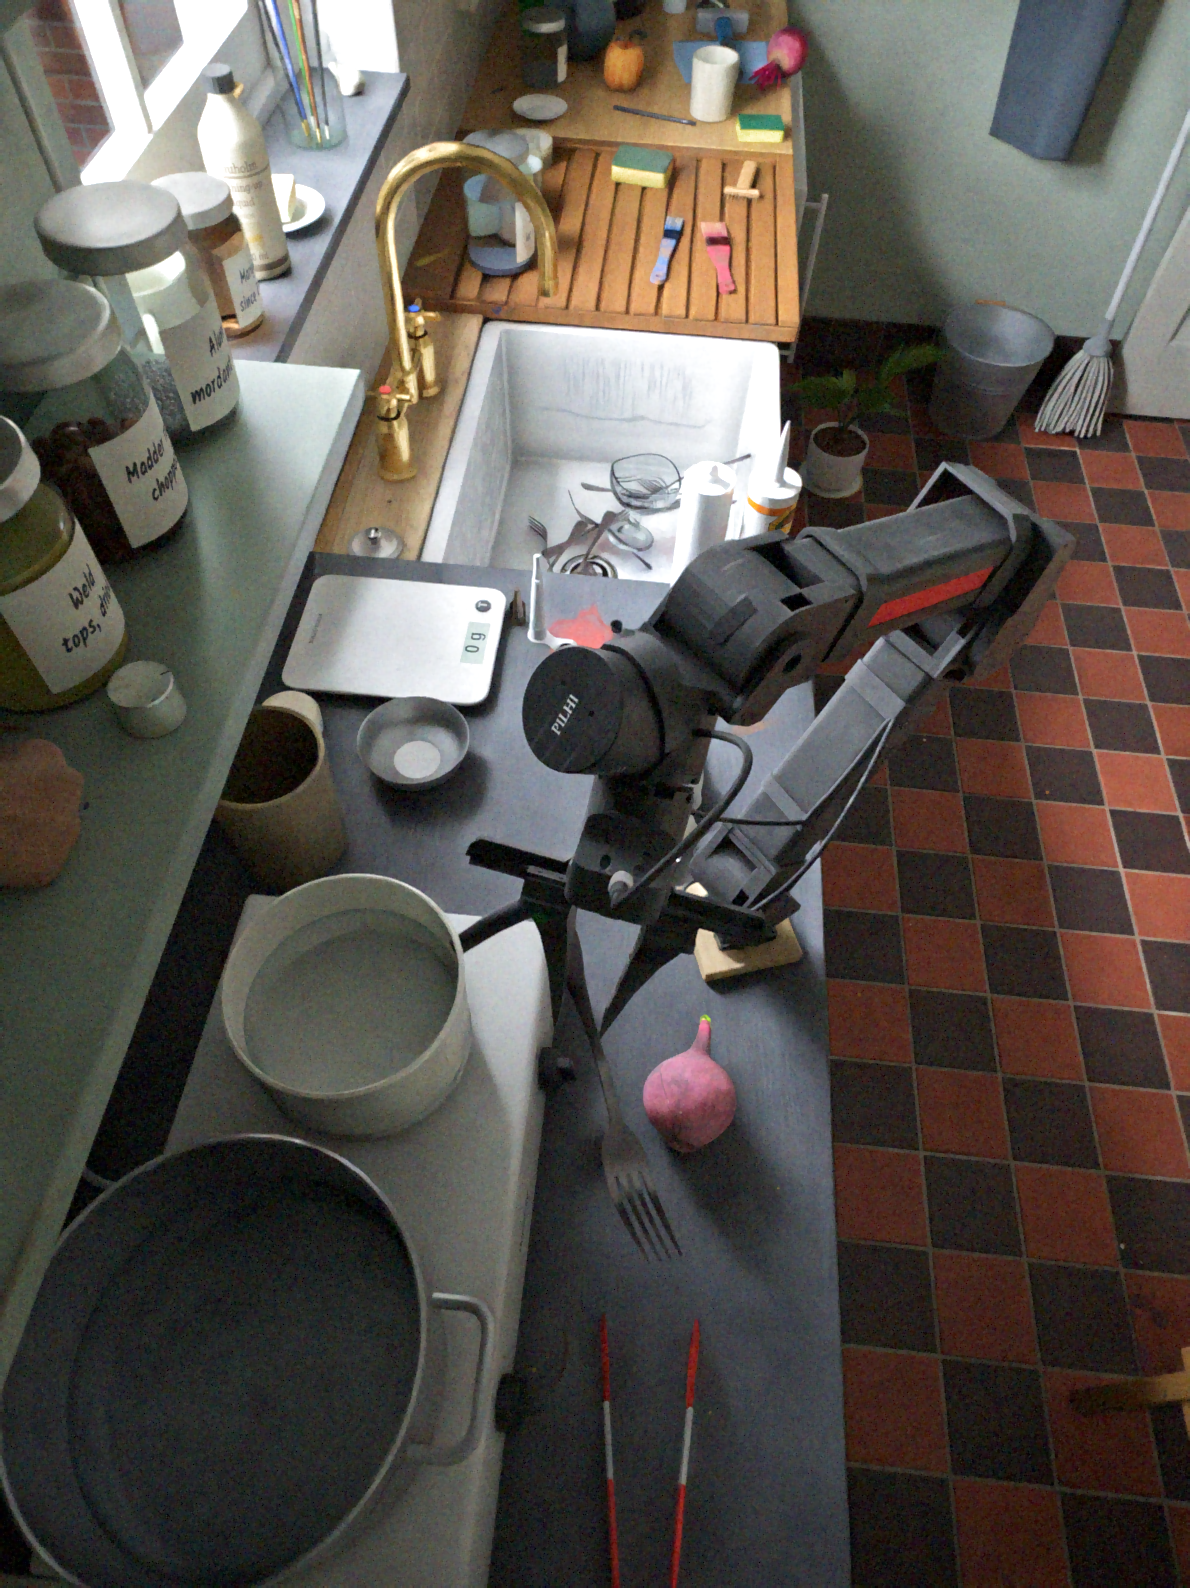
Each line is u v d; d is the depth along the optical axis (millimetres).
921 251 2687
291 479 623
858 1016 1837
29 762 446
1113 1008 1863
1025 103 2335
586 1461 694
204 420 619
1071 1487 1447
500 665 1098
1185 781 2157
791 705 1077
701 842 822
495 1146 737
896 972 1888
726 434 1645
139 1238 604
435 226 1615
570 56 1965
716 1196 794
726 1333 740
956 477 647
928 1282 1591
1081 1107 1754
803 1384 723
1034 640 2378
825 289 2795
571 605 1152
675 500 1666
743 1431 706
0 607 451
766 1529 675
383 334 1461
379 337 1443
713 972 884
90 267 534
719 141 1808
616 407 1623
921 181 2547
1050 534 611
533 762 1026
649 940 541
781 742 1049
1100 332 2629
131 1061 841
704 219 1659
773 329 1507
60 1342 556
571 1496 683
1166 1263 1616
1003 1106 1754
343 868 950
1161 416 2869
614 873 464
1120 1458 1467
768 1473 693
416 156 1081
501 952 824
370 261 1364
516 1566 661
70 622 481
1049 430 2809
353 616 1108
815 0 2263
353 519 1267
